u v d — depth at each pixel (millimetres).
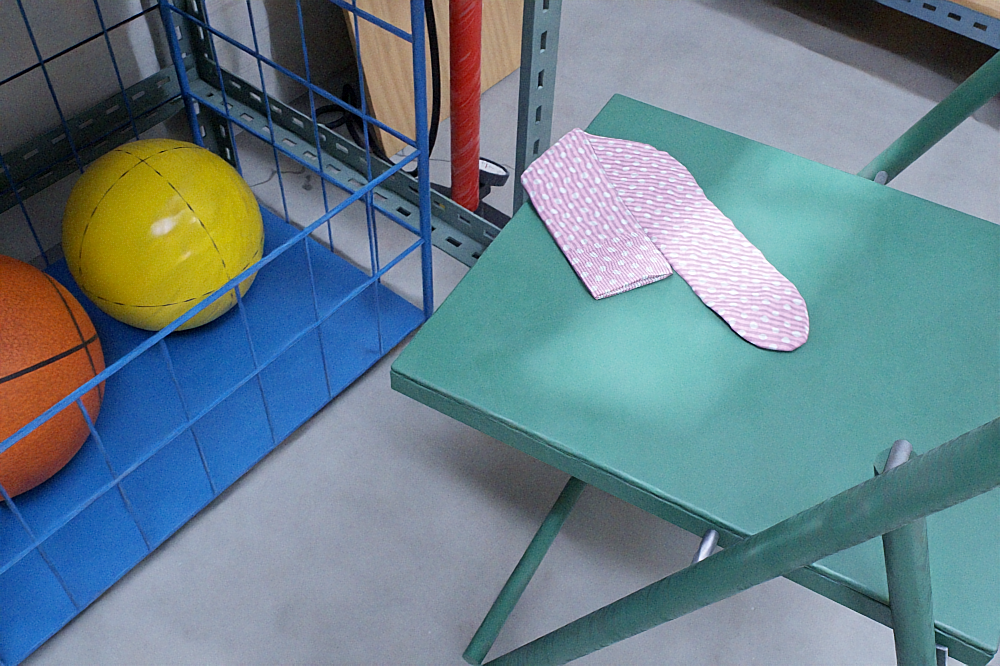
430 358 612
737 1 1722
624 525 1038
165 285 1005
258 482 1060
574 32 1644
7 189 1100
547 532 823
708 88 1551
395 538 1021
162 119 1234
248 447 1034
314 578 989
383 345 1130
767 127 1490
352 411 1125
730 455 571
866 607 527
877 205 717
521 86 920
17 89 1132
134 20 1209
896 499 386
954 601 515
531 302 645
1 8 1069
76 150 1146
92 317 1145
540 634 957
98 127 1208
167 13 1143
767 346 622
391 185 1153
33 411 864
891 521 394
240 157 1411
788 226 700
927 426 589
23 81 1133
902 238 695
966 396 604
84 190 1007
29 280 902
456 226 1116
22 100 1144
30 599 918
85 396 916
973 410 597
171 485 1001
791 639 961
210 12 1295
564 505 841
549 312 640
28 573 934
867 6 1723
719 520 544
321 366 1107
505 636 955
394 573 995
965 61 1620
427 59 1408
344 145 1168
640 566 1008
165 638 944
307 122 1191
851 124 1501
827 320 642
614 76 1565
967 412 596
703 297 648
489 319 635
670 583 526
